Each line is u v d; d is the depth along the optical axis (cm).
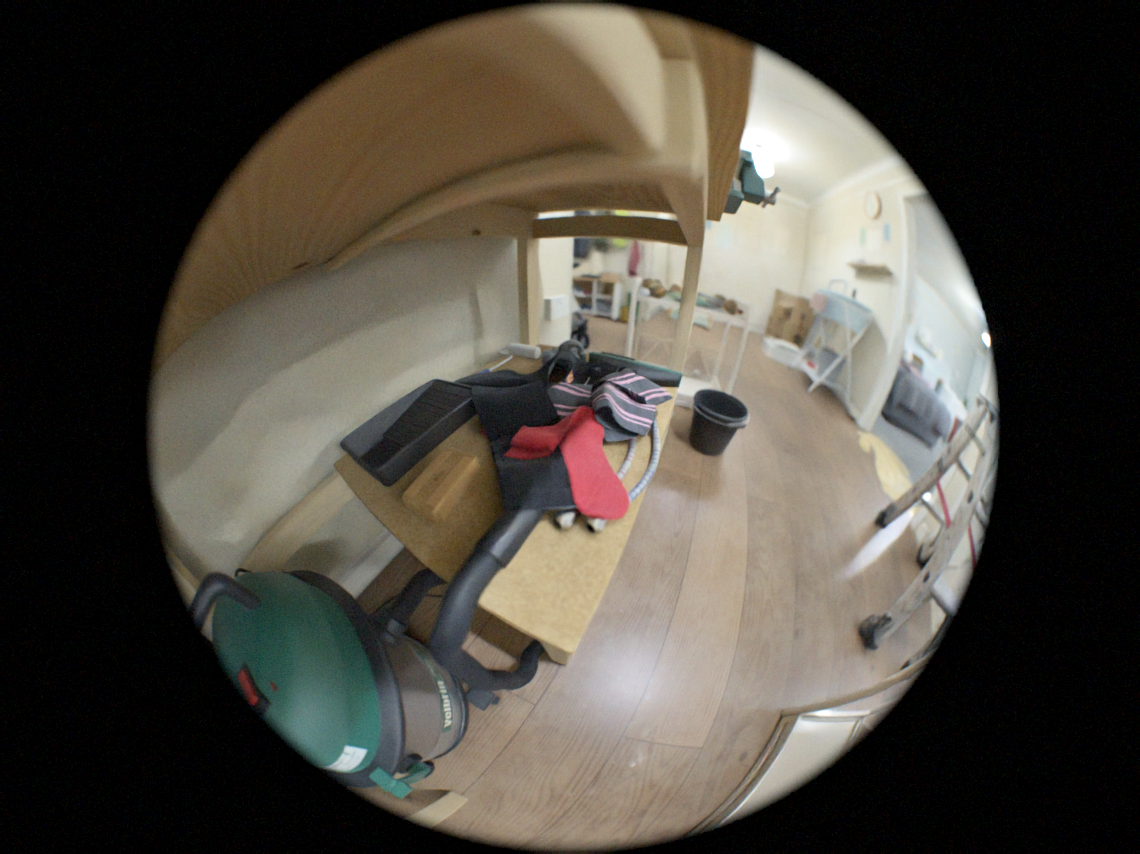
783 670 28.7
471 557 22.7
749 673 31.6
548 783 14.3
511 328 81.4
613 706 31.3
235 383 15.4
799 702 18.5
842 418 128.3
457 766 14.6
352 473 34.3
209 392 10.1
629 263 257.4
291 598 11.3
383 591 47.1
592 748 22.7
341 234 12.3
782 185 161.9
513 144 6.5
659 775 14.3
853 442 103.8
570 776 16.3
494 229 49.9
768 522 67.7
